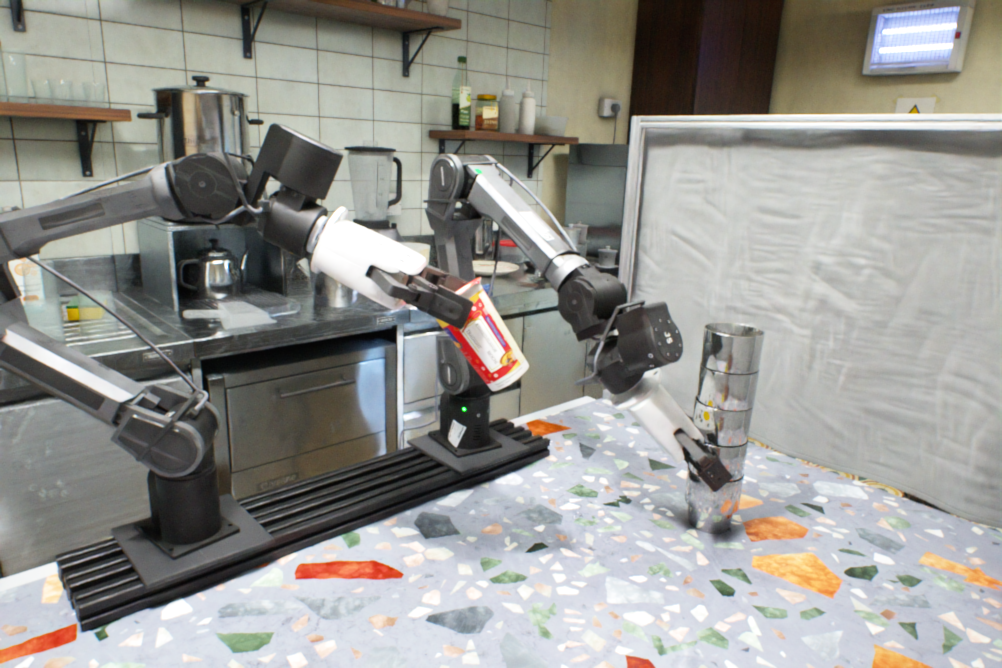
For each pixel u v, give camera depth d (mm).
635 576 815
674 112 3033
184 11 1869
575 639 705
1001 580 836
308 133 2180
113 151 1829
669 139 1261
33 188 1729
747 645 707
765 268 1166
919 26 2810
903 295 1010
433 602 753
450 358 1003
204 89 1671
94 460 1423
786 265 1137
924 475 1027
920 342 1006
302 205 696
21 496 1348
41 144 1720
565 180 3026
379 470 1002
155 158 1901
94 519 1449
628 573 820
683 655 689
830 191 1058
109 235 1867
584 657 681
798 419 1144
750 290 1190
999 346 921
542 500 982
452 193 945
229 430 1596
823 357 1100
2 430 1303
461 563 826
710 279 1247
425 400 1992
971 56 2762
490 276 2352
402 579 791
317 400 1734
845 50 3105
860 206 1026
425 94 2438
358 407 1823
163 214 688
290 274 2235
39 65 1683
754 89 3253
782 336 1158
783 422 1167
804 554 875
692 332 1294
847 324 1065
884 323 1033
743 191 1163
